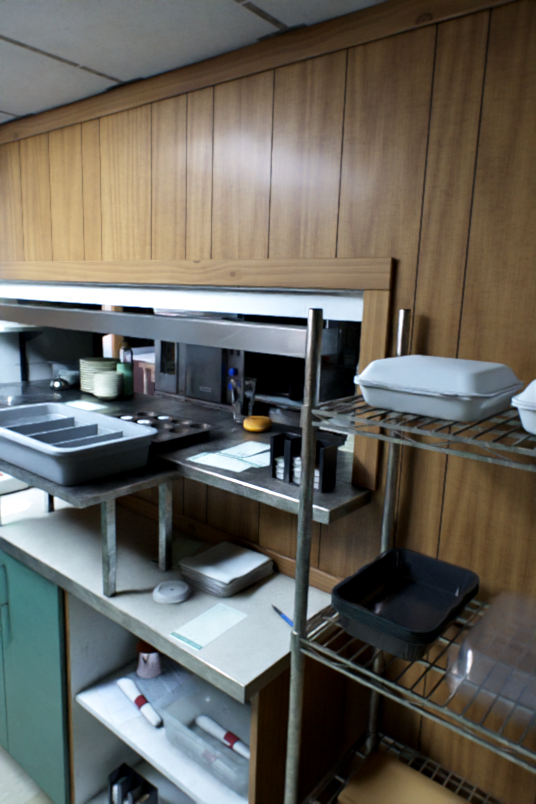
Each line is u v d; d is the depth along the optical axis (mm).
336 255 1292
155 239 1677
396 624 926
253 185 1420
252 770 1145
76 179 1891
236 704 1586
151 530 1739
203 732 1481
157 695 1610
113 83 1667
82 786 1671
